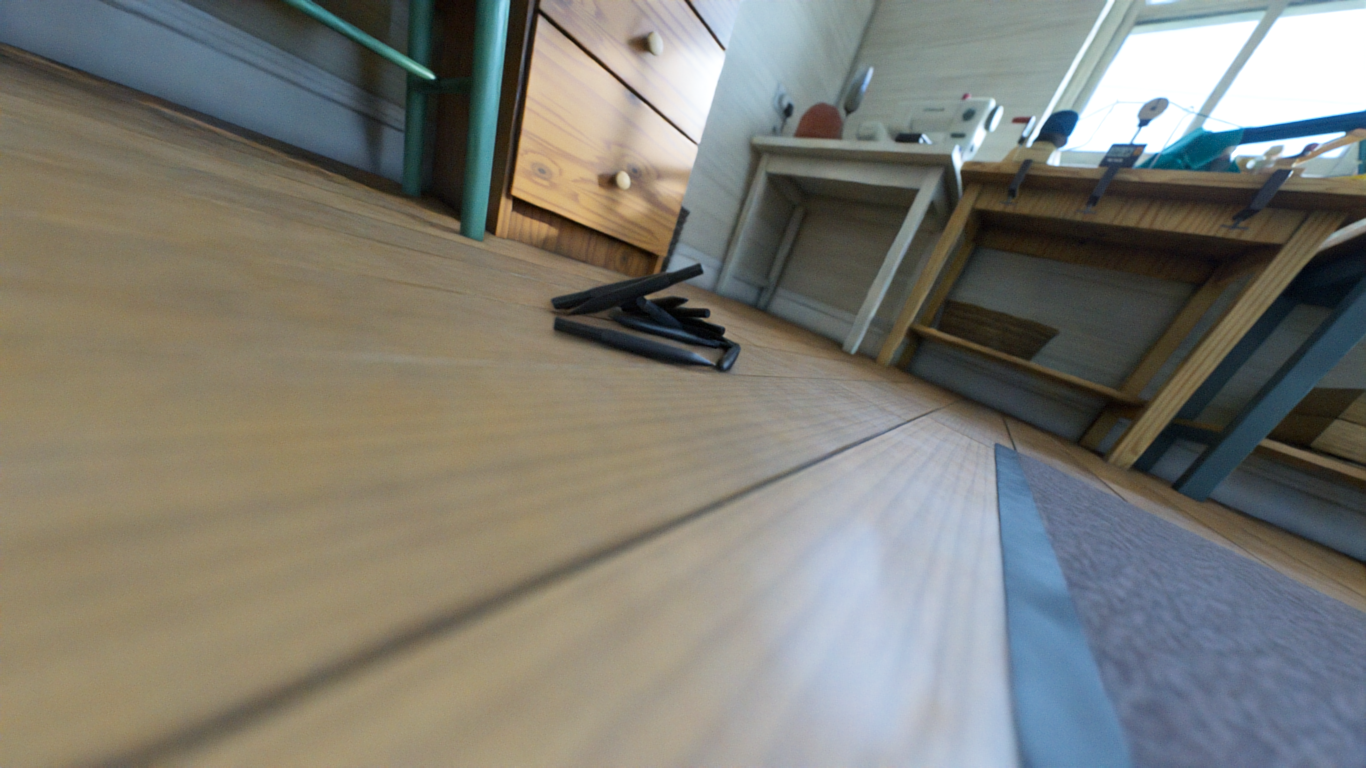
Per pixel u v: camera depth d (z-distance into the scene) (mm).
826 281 1947
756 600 98
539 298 326
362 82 795
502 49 453
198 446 82
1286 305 1015
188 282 142
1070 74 1381
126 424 81
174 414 87
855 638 99
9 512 61
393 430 107
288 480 82
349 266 222
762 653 84
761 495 149
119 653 51
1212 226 874
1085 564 200
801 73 1657
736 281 1962
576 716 61
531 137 583
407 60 524
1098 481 568
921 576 138
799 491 165
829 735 74
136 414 84
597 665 69
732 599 95
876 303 1308
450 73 795
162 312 120
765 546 120
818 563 122
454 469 101
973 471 327
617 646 74
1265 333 1034
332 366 125
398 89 834
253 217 241
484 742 55
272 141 683
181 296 132
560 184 642
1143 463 1171
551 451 125
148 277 135
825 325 1928
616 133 671
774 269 2074
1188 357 897
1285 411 805
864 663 92
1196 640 164
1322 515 1012
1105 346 1278
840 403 391
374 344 148
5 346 88
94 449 74
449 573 75
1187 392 887
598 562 93
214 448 83
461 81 492
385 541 77
